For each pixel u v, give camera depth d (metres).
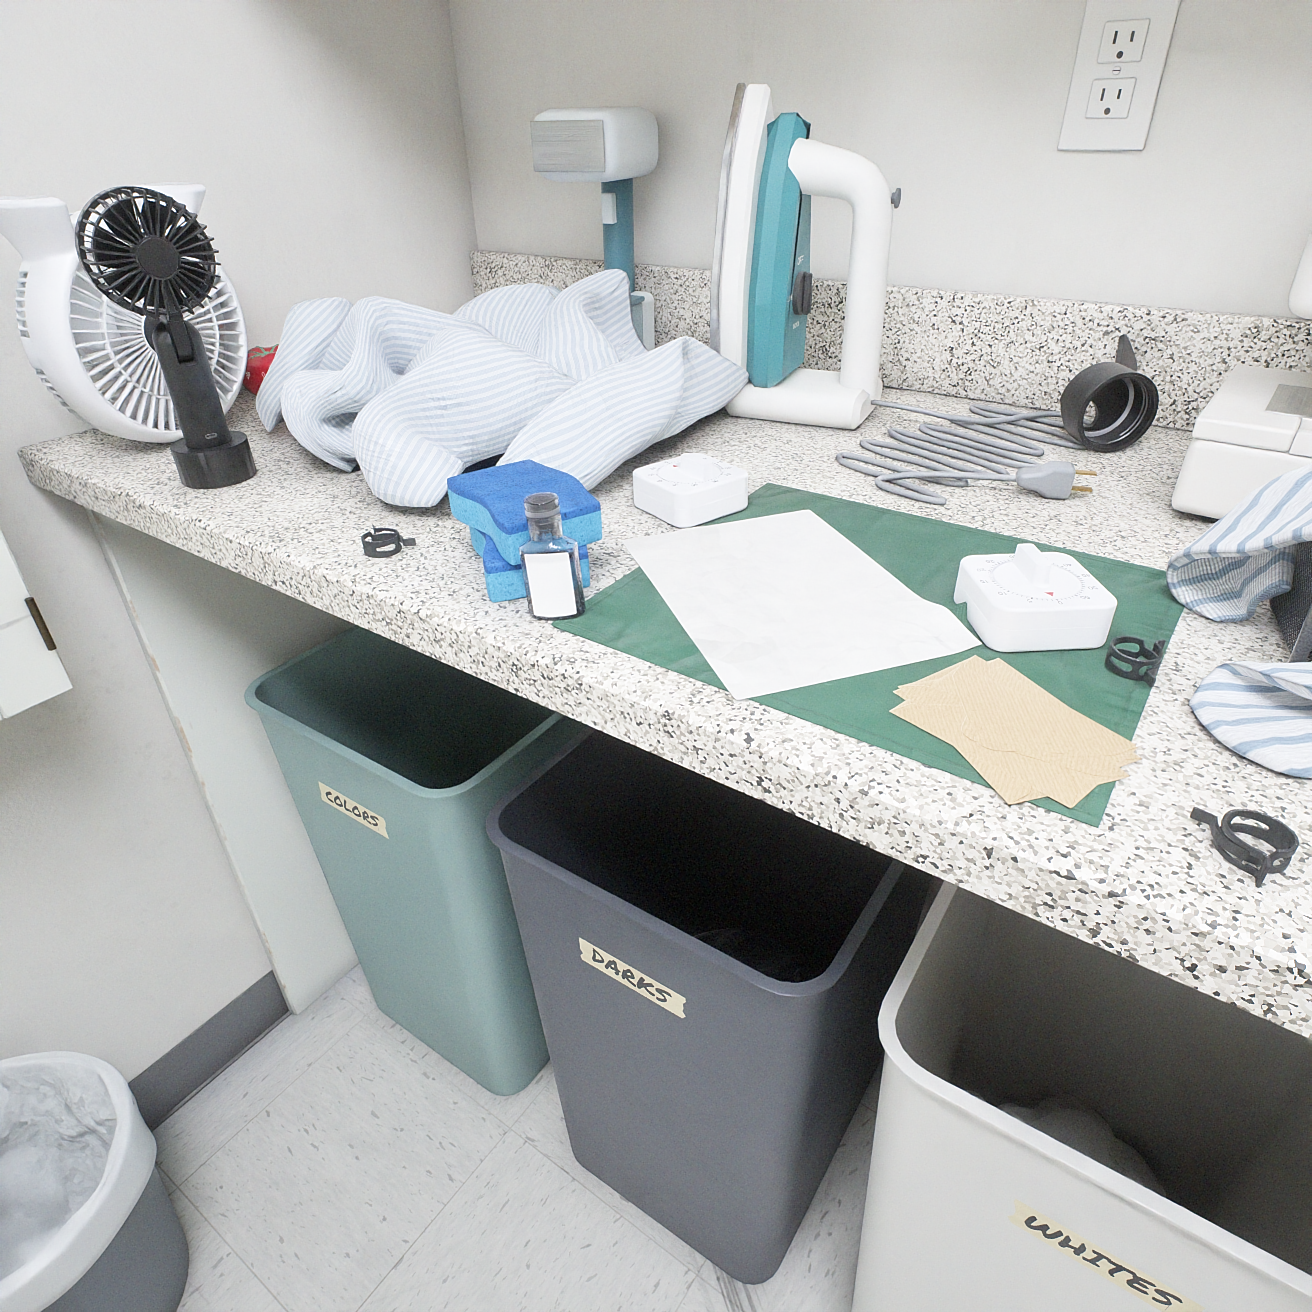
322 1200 1.096
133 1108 0.906
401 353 0.734
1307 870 0.335
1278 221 0.694
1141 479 0.683
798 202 0.747
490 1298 1.001
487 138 1.102
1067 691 0.439
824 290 0.913
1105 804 0.368
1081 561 0.562
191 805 1.086
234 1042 1.256
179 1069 1.189
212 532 0.648
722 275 0.771
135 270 0.622
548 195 1.087
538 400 0.681
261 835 1.162
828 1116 0.941
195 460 0.696
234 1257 1.043
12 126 0.744
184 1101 1.207
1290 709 0.409
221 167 0.891
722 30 0.876
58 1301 0.820
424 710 1.273
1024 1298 0.661
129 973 1.085
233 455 0.708
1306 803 0.367
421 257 1.122
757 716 0.428
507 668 0.502
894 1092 0.636
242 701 1.076
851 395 0.788
